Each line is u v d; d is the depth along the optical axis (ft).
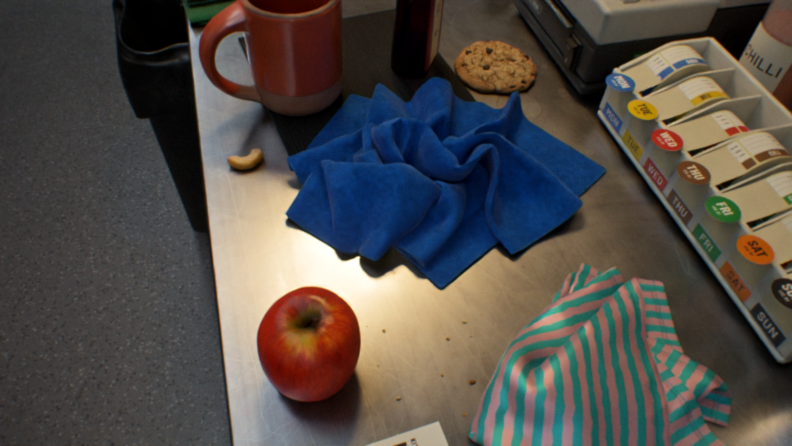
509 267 1.534
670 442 1.249
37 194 5.487
